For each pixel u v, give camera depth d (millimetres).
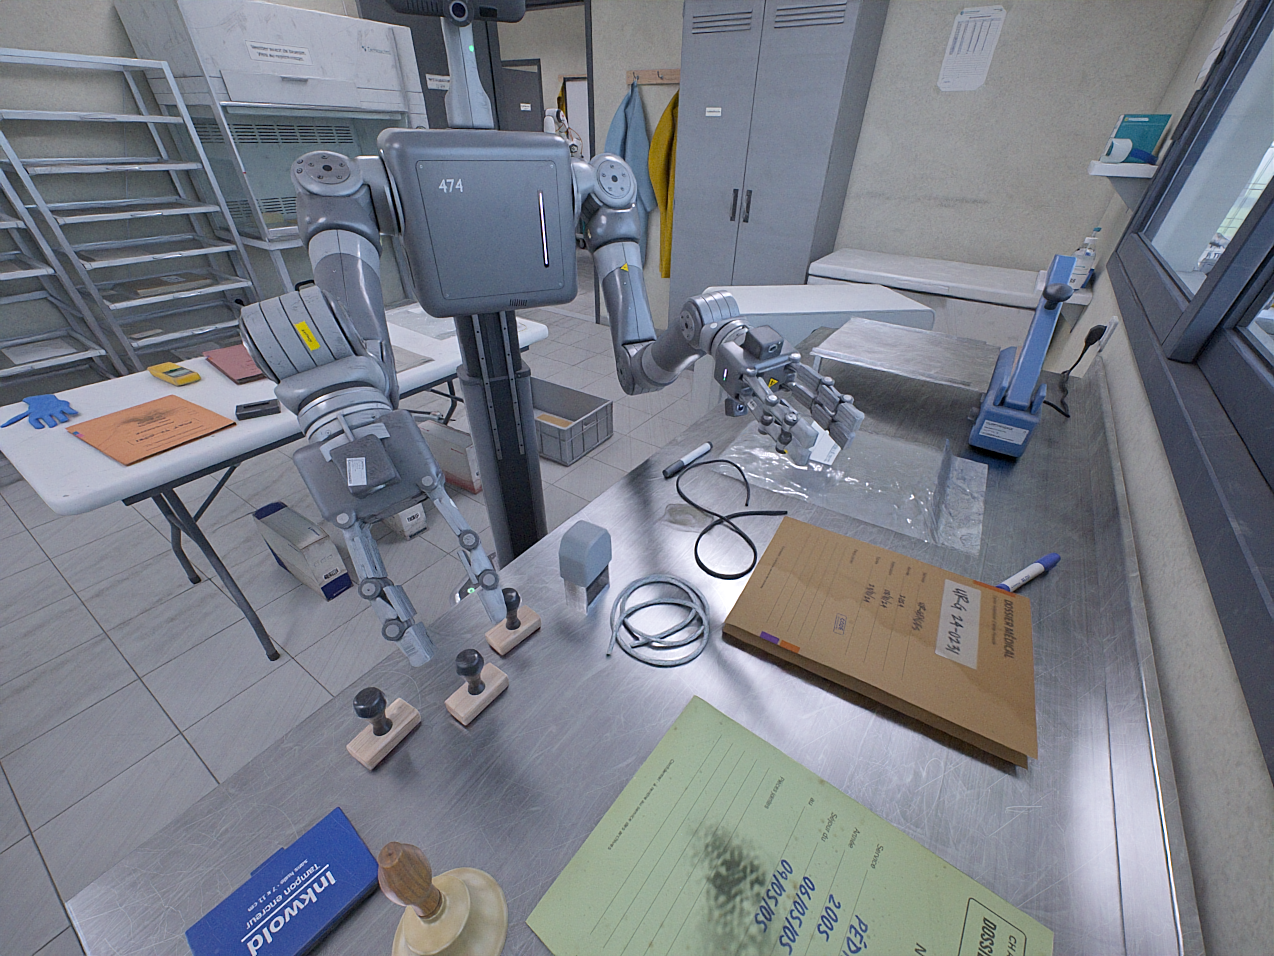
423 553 2012
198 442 1241
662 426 2918
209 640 1656
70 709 1454
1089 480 899
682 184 2973
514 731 503
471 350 1121
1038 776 479
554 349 3887
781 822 433
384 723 473
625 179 903
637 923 376
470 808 445
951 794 464
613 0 3119
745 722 516
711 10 2484
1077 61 2208
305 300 364
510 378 1186
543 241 874
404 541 2067
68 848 1179
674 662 566
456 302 865
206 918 368
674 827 428
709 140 2774
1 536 2037
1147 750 446
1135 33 2087
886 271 2475
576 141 5412
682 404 3159
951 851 427
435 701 527
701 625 616
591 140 3626
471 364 1141
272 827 430
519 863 413
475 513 2226
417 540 2074
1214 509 516
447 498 384
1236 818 364
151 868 405
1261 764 363
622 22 3150
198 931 362
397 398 676
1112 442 890
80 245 2552
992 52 2334
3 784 1288
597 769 475
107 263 2314
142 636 1662
